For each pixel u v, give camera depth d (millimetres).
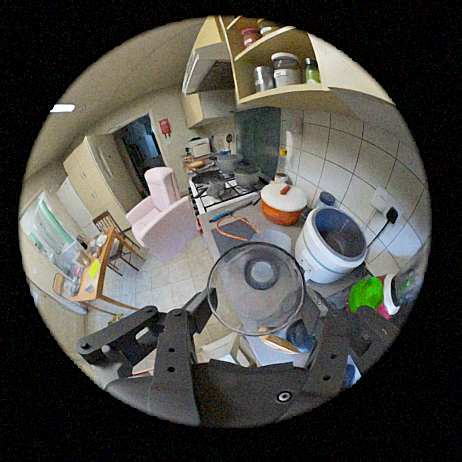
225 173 960
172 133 1758
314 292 59
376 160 143
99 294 502
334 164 336
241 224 558
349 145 227
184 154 2010
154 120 1436
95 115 617
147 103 1147
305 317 53
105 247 795
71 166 716
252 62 178
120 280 1282
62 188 725
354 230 259
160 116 1438
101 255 726
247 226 544
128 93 697
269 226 528
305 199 456
